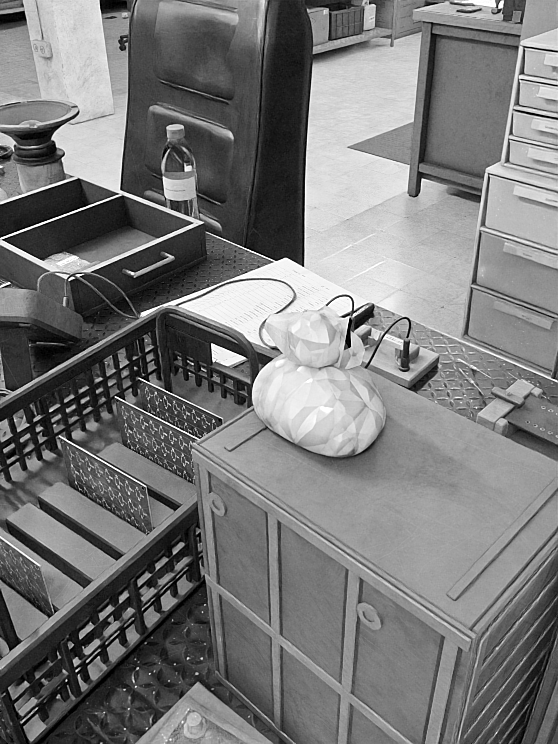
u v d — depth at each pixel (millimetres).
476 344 2638
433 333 1113
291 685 551
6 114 1552
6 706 550
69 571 709
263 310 1173
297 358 472
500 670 441
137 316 1083
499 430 867
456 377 1020
